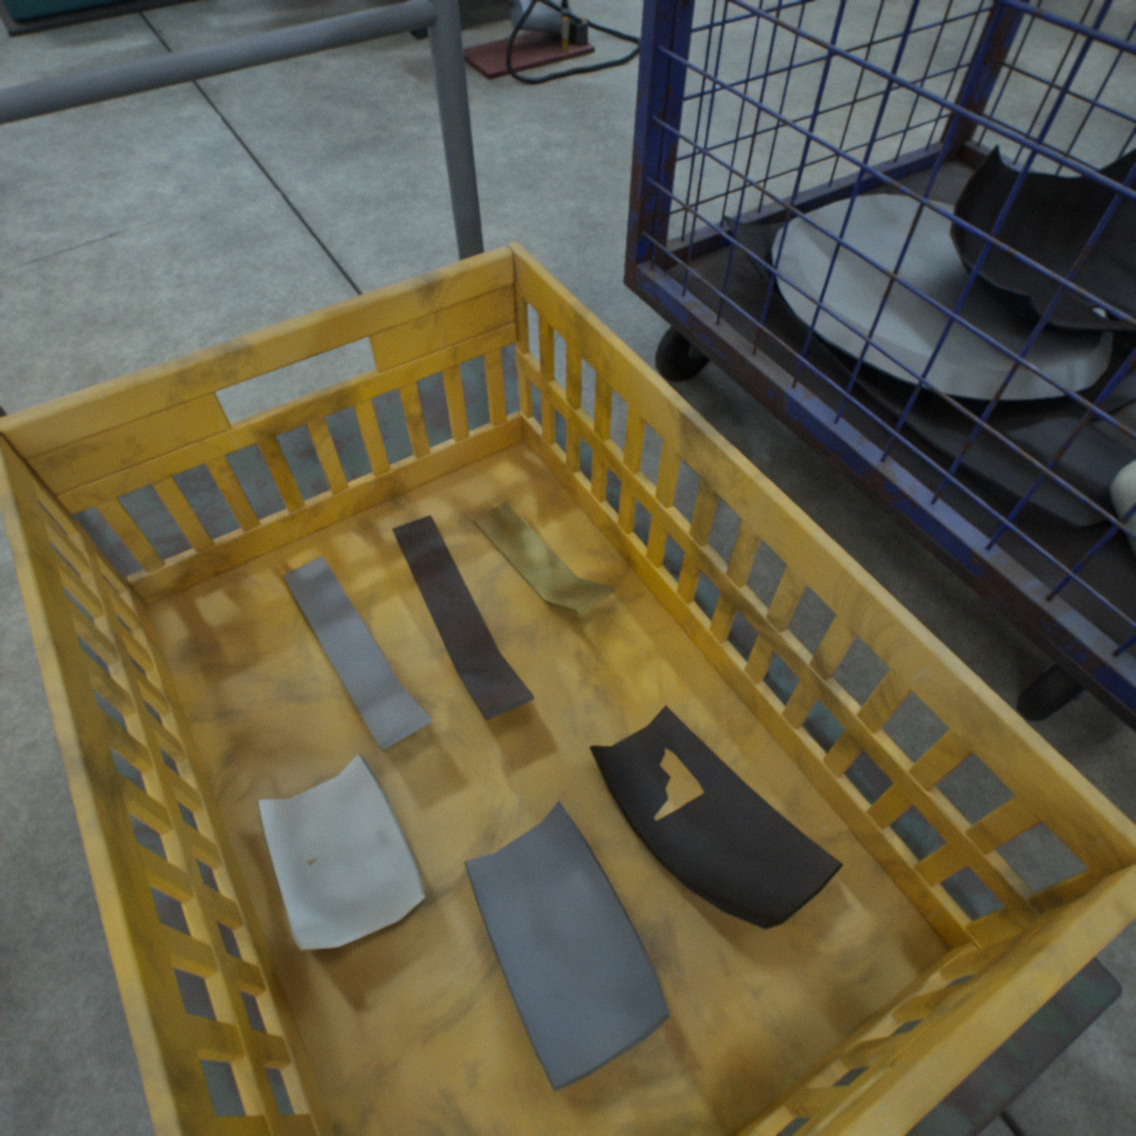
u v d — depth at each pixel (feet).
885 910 1.506
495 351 1.966
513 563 1.996
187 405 1.599
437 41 1.828
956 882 1.562
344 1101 1.323
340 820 1.603
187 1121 0.817
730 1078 1.343
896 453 2.375
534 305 1.797
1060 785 1.032
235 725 1.737
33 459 1.501
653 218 2.742
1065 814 1.047
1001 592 2.041
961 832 1.270
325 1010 1.404
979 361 2.332
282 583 1.970
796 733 1.617
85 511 2.148
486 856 1.530
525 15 4.741
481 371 2.504
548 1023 1.341
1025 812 1.119
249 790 1.648
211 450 1.708
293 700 1.774
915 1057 0.860
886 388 2.453
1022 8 1.413
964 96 1.588
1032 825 1.119
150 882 1.099
